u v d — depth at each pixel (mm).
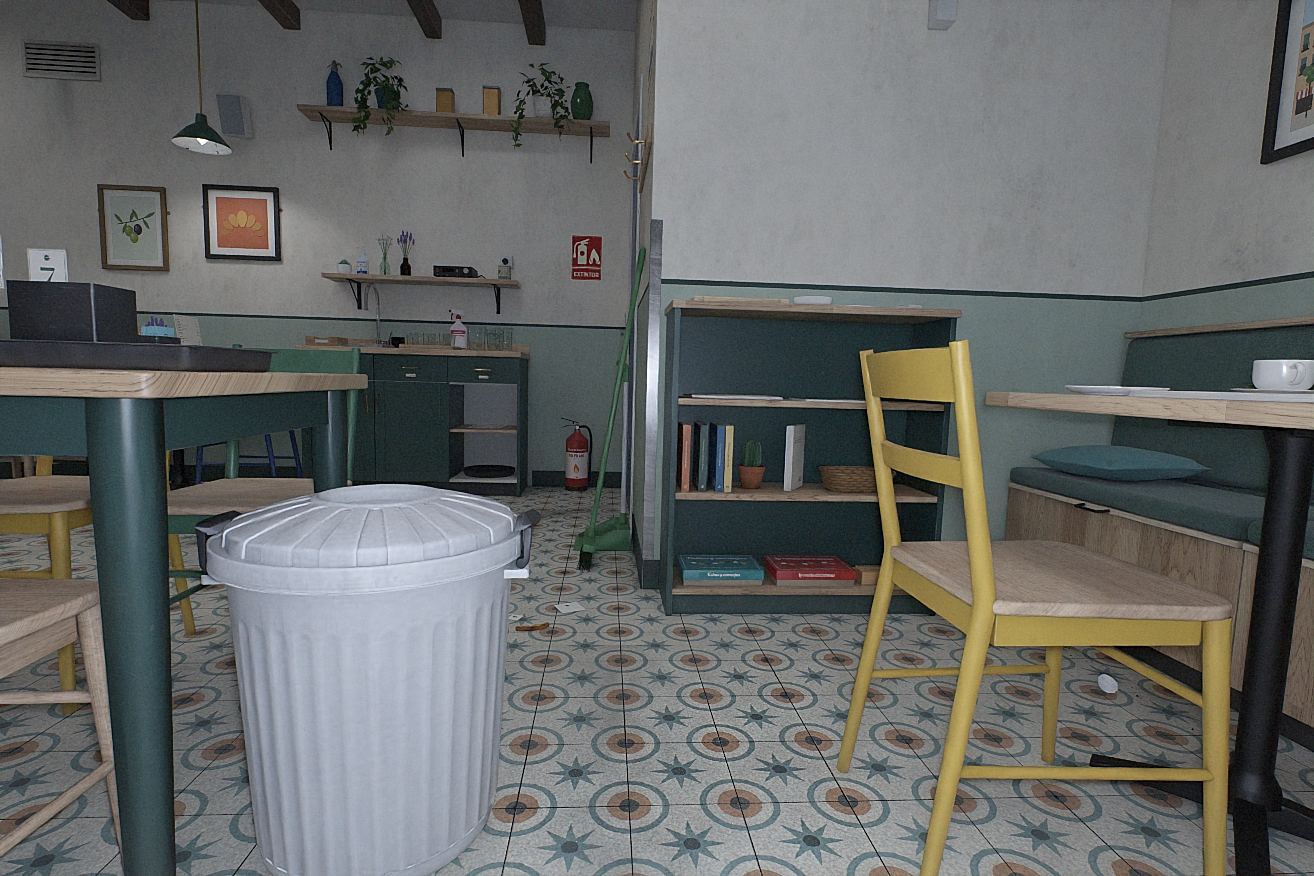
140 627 838
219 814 1113
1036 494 2245
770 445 2328
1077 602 920
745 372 2295
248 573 828
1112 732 1457
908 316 2066
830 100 2231
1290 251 1866
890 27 2220
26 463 3728
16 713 1413
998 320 2352
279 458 4122
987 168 2293
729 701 1551
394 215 4250
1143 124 2317
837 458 2351
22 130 4043
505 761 1286
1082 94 2290
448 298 4328
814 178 2254
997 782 1260
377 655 866
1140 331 2299
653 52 2311
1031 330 2365
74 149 4075
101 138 4079
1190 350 2104
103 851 1020
